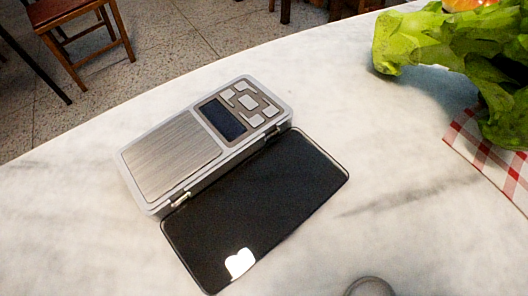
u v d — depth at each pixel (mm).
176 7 1794
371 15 276
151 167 139
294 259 128
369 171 158
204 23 1625
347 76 208
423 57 170
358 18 270
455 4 276
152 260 126
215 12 1716
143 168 138
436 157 164
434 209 142
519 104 113
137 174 136
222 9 1742
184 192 138
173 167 139
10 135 1089
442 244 130
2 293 108
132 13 1777
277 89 197
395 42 175
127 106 189
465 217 138
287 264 127
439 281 118
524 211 137
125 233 133
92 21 1747
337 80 205
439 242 130
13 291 110
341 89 199
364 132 175
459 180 153
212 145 147
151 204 128
